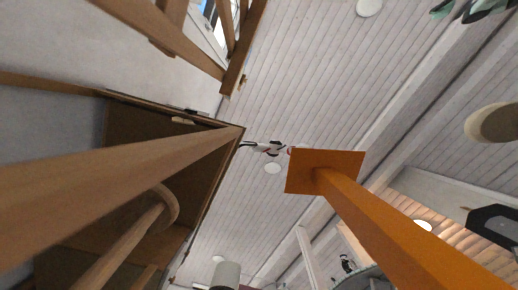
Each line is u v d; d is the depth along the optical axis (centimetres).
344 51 174.0
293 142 214.6
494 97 215.0
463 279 18.6
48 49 42.5
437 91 229.0
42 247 6.5
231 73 55.0
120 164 9.6
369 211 32.4
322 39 171.7
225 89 57.0
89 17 47.2
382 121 188.4
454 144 236.9
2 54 36.3
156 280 54.3
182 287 346.0
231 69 54.5
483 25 187.7
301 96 193.4
